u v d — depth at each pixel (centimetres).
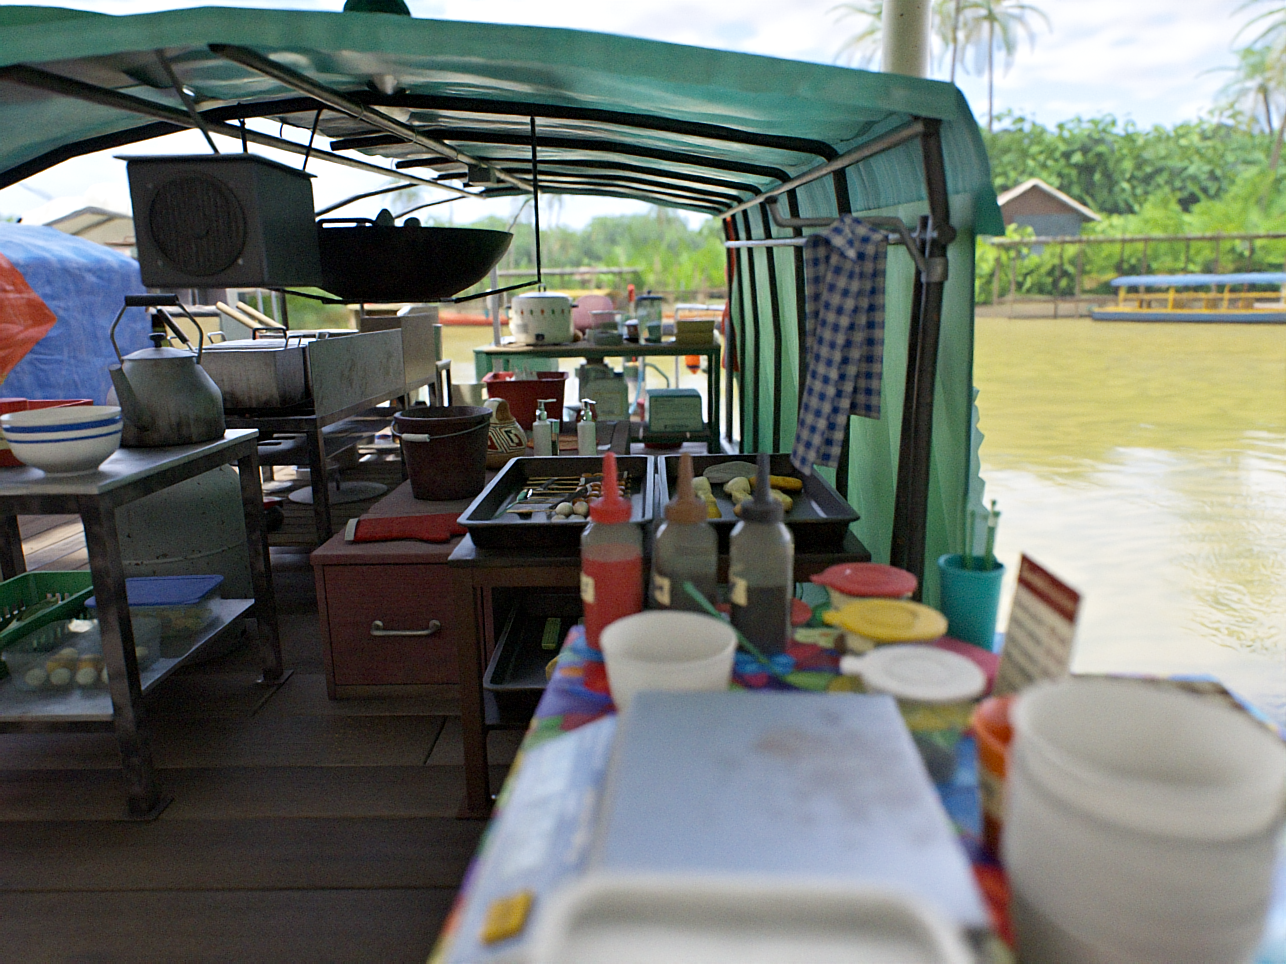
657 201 396.5
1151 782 46.7
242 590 189.3
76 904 111.6
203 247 111.2
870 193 155.1
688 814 47.7
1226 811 36.5
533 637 161.8
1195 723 45.2
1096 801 38.6
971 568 83.9
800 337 212.9
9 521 169.3
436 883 114.5
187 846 123.0
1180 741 45.8
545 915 30.7
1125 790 37.4
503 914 44.8
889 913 31.5
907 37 159.5
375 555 159.7
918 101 99.1
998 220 103.8
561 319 366.0
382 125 160.6
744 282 373.5
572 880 45.6
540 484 165.7
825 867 43.1
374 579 161.1
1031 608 68.9
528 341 366.2
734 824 46.8
